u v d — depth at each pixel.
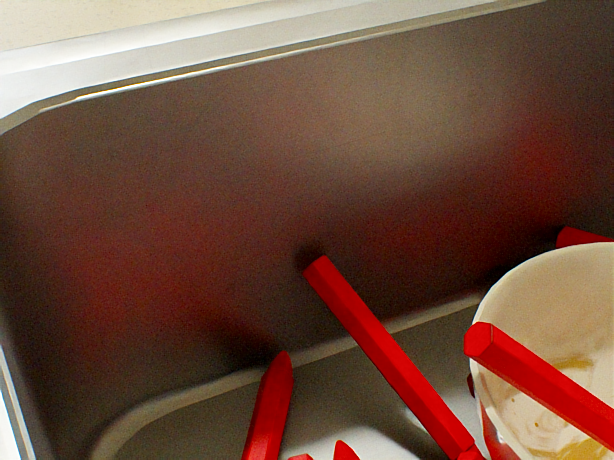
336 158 0.375
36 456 0.205
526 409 0.382
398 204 0.404
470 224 0.432
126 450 0.381
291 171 0.368
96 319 0.359
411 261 0.427
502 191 0.430
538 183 0.439
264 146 0.356
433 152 0.398
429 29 0.363
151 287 0.366
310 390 0.409
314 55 0.345
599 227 0.478
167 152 0.338
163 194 0.346
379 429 0.393
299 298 0.407
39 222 0.320
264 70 0.338
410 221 0.413
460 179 0.414
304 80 0.349
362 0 0.370
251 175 0.360
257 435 0.373
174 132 0.335
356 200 0.392
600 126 0.438
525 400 0.384
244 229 0.373
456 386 0.413
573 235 0.455
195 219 0.359
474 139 0.405
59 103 0.309
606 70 0.420
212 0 0.372
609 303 0.402
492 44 0.381
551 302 0.394
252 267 0.385
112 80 0.317
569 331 0.403
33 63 0.323
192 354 0.395
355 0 0.369
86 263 0.344
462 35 0.372
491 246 0.447
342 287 0.386
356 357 0.425
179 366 0.395
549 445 0.377
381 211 0.402
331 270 0.388
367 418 0.397
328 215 0.389
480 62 0.383
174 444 0.384
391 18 0.359
